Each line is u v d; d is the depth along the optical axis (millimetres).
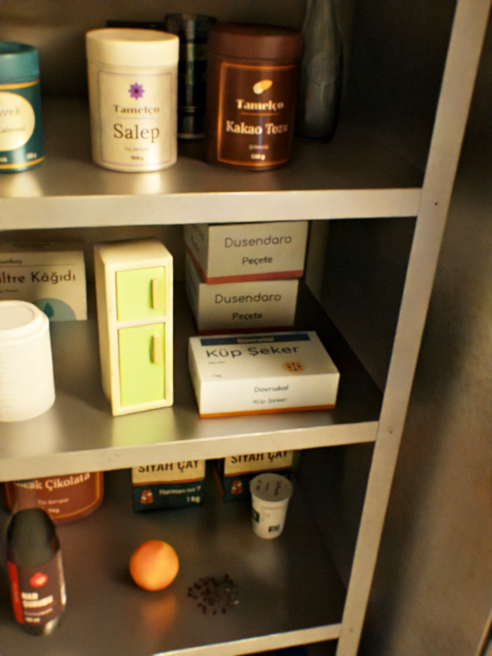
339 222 1220
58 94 1077
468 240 834
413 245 809
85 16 1034
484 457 832
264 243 1037
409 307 850
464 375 863
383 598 1146
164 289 845
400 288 1013
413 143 947
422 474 986
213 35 746
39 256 1052
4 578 1163
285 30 776
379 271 1077
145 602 1138
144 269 825
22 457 830
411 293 841
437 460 942
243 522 1303
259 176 781
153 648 1068
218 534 1274
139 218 720
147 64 716
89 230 1192
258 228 1023
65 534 1253
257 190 740
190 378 986
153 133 753
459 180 844
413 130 944
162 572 1123
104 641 1073
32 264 1056
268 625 1114
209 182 754
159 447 868
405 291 837
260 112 762
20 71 703
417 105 929
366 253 1119
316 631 1119
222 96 764
